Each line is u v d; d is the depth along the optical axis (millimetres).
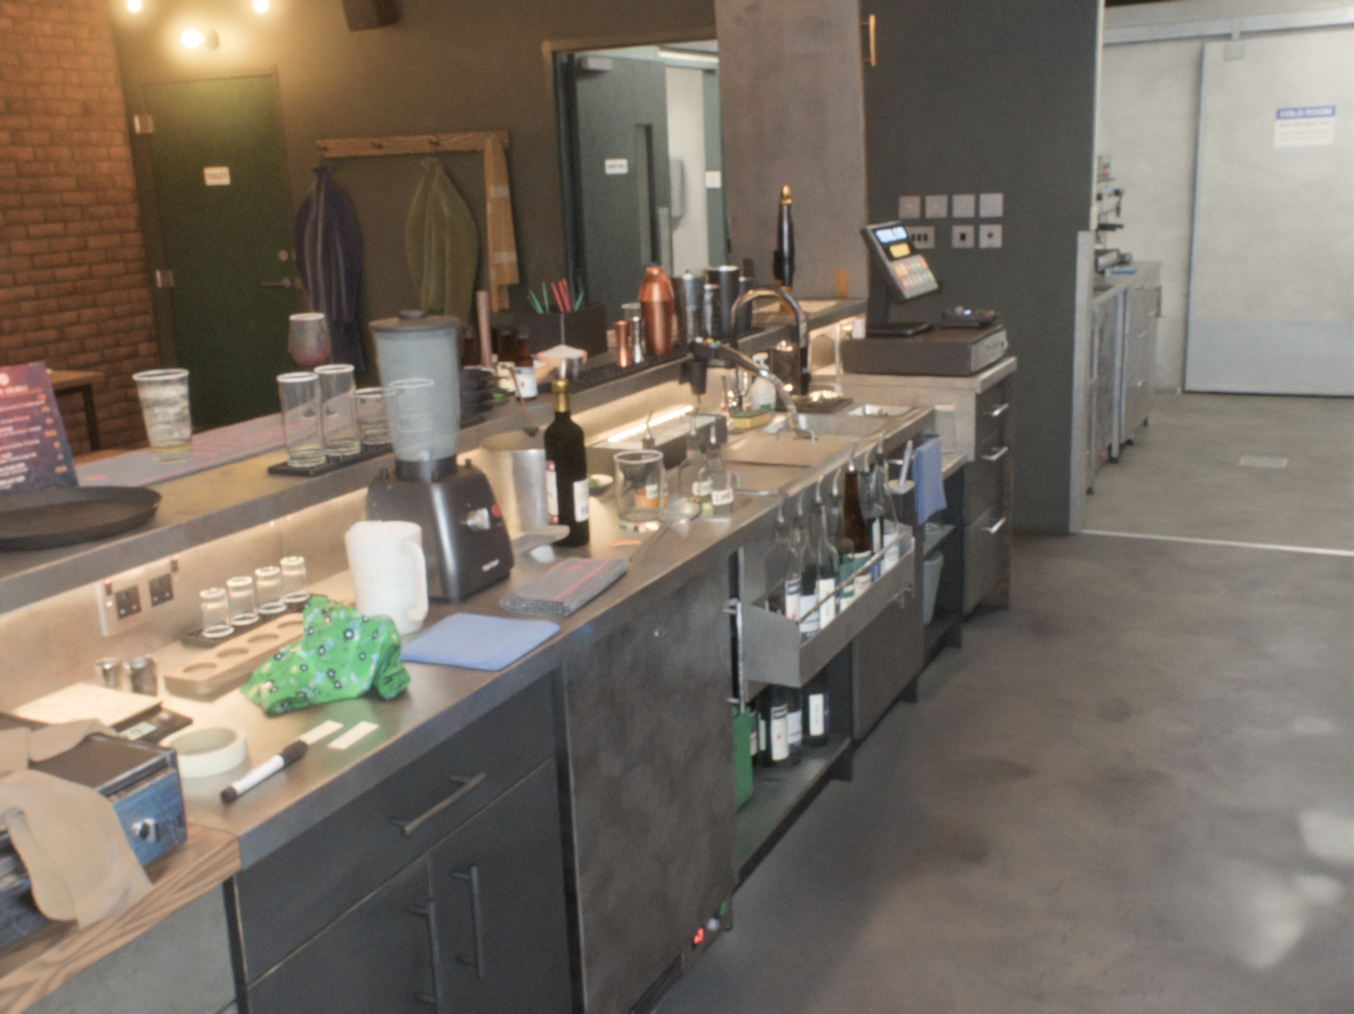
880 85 5411
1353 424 7282
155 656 1978
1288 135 7802
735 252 4764
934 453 3517
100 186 7170
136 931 1319
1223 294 8148
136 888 1309
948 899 2847
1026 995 2519
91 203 7128
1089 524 5596
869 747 3585
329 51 6590
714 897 2607
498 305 6453
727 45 4540
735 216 4721
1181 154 8143
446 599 2180
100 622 1913
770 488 2781
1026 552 5247
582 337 3430
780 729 3065
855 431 3530
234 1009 1487
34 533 1924
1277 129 7820
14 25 6678
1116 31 8140
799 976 2602
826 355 4398
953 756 3512
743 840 2864
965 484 4147
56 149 6923
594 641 2075
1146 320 6975
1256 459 6604
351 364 6855
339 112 6647
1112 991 2522
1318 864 2932
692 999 2546
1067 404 5365
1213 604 4576
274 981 1540
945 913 2795
